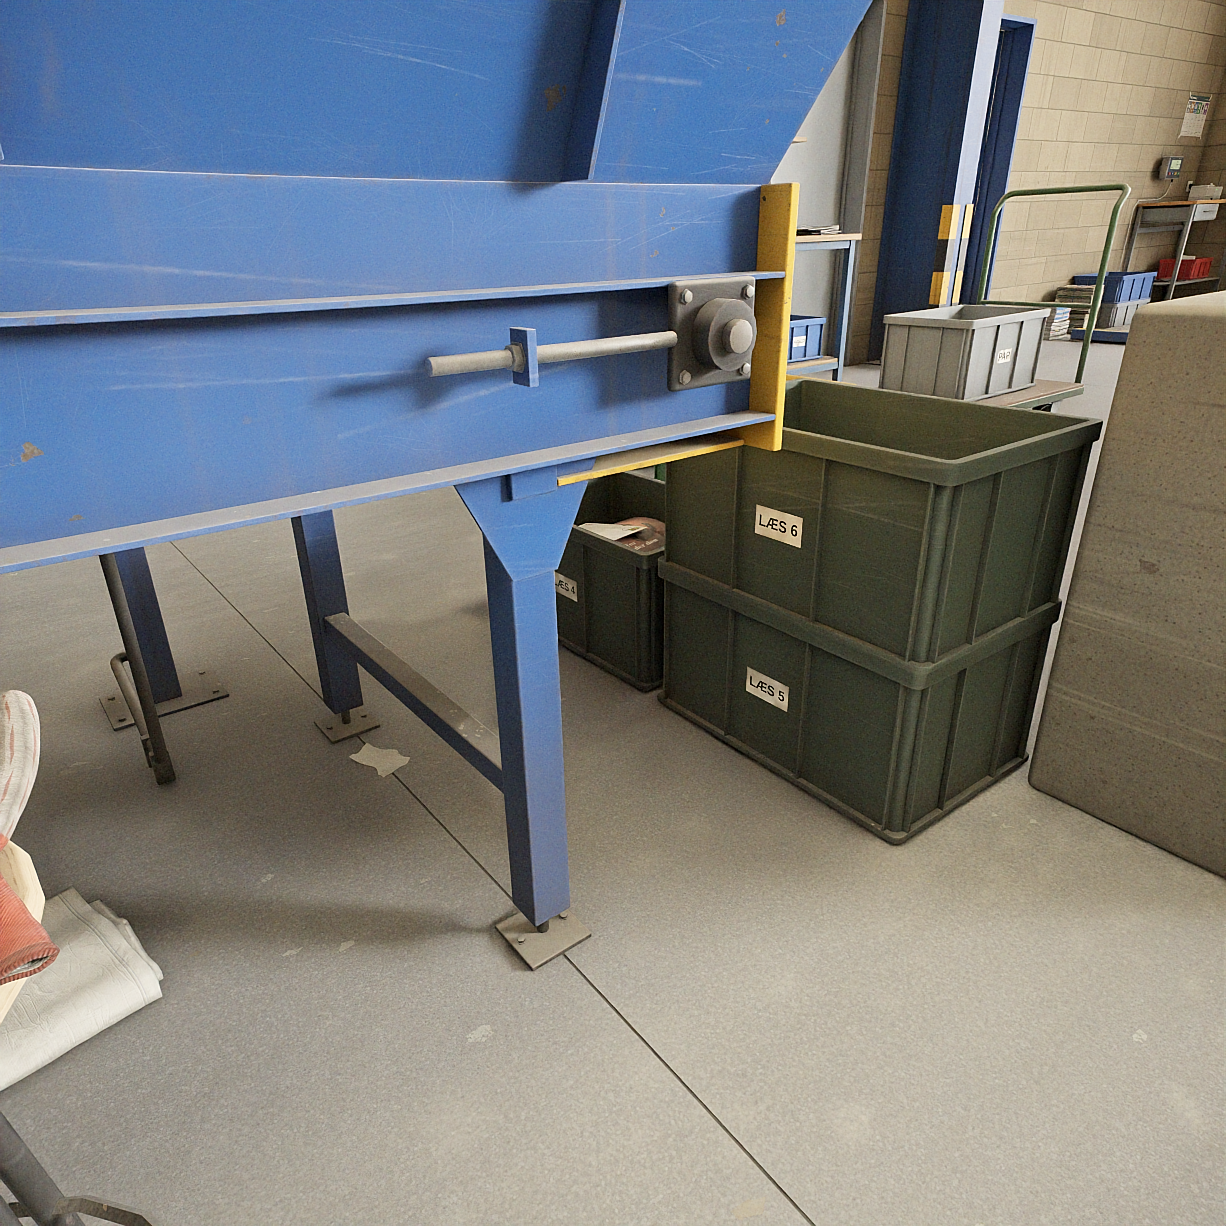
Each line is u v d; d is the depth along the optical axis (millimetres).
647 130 835
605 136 812
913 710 1285
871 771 1379
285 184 676
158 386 665
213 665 2001
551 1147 942
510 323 831
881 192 5624
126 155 608
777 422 1046
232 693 1877
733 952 1183
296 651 2059
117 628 2199
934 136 5407
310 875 1341
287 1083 1020
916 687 1252
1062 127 6616
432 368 729
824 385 1709
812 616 1382
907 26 5279
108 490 667
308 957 1192
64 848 1418
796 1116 970
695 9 778
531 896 1144
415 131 708
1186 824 1316
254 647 2083
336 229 708
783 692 1494
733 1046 1050
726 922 1233
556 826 1125
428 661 1997
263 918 1261
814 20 861
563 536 972
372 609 2280
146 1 559
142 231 629
